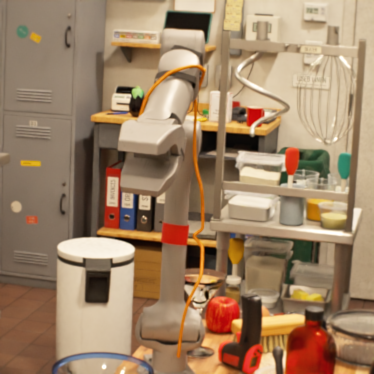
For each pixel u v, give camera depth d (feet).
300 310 12.336
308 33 17.857
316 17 17.680
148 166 5.220
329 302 12.958
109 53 18.752
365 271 18.346
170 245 6.299
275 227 12.111
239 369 6.609
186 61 5.493
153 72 18.623
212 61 18.338
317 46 11.658
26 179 17.957
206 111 18.060
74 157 17.692
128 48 18.426
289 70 18.048
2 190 18.105
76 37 17.303
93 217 17.716
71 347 13.299
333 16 17.705
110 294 13.154
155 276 17.916
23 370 14.348
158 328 6.293
